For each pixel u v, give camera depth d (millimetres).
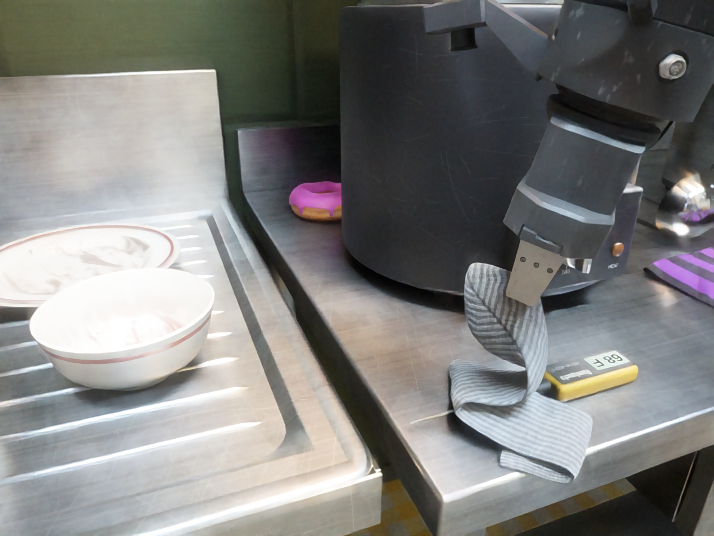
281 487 340
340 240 698
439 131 465
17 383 448
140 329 498
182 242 729
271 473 352
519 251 356
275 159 882
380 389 420
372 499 359
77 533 310
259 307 554
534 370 360
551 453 341
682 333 493
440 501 326
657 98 266
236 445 384
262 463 360
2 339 509
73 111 758
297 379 444
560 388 397
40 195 784
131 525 313
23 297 545
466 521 339
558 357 459
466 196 479
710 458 460
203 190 866
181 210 830
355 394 456
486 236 489
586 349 470
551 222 290
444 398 410
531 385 357
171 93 794
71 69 751
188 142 829
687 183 657
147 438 390
